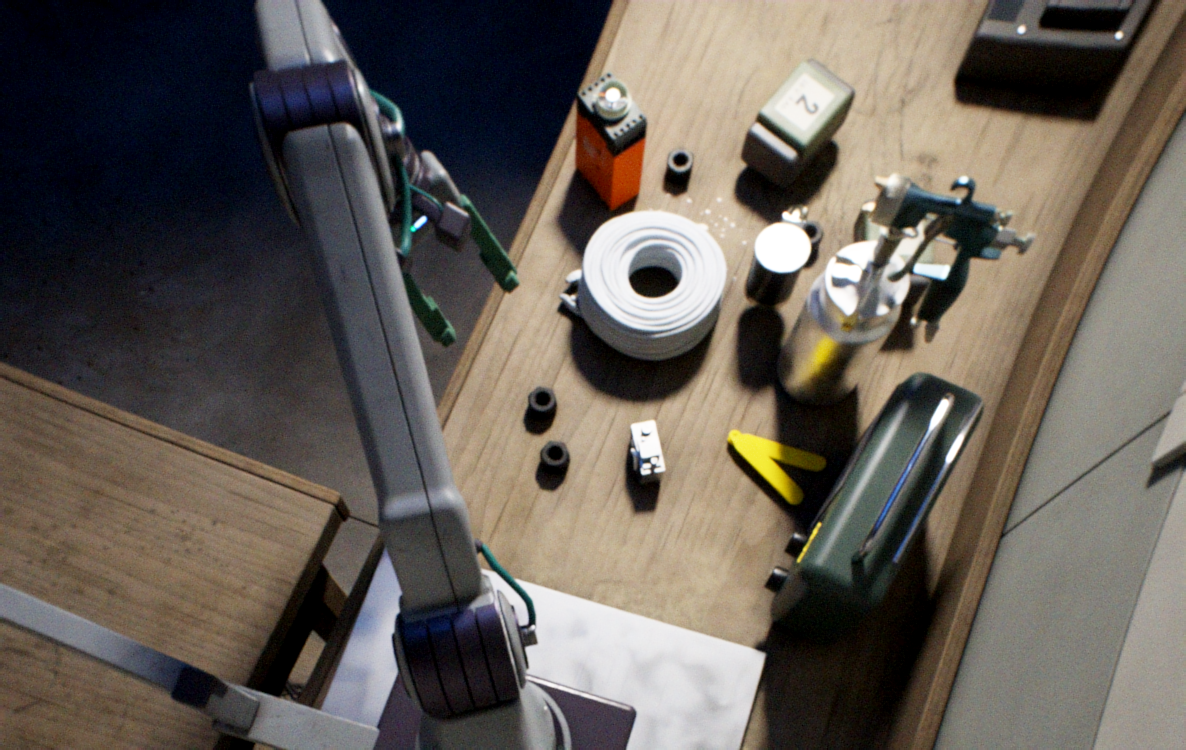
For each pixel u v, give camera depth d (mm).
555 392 999
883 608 936
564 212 1053
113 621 938
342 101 459
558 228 1048
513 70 2175
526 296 1027
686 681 899
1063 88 1063
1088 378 823
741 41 1099
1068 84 1059
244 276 2053
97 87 2150
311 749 668
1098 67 1043
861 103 1079
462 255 2065
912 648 925
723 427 987
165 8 2193
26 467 979
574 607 919
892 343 1009
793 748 901
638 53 1099
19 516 965
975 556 853
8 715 914
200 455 987
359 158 461
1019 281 1024
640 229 980
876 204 761
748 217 1049
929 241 782
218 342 2014
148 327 2023
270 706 676
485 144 2132
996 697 723
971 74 1069
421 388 478
